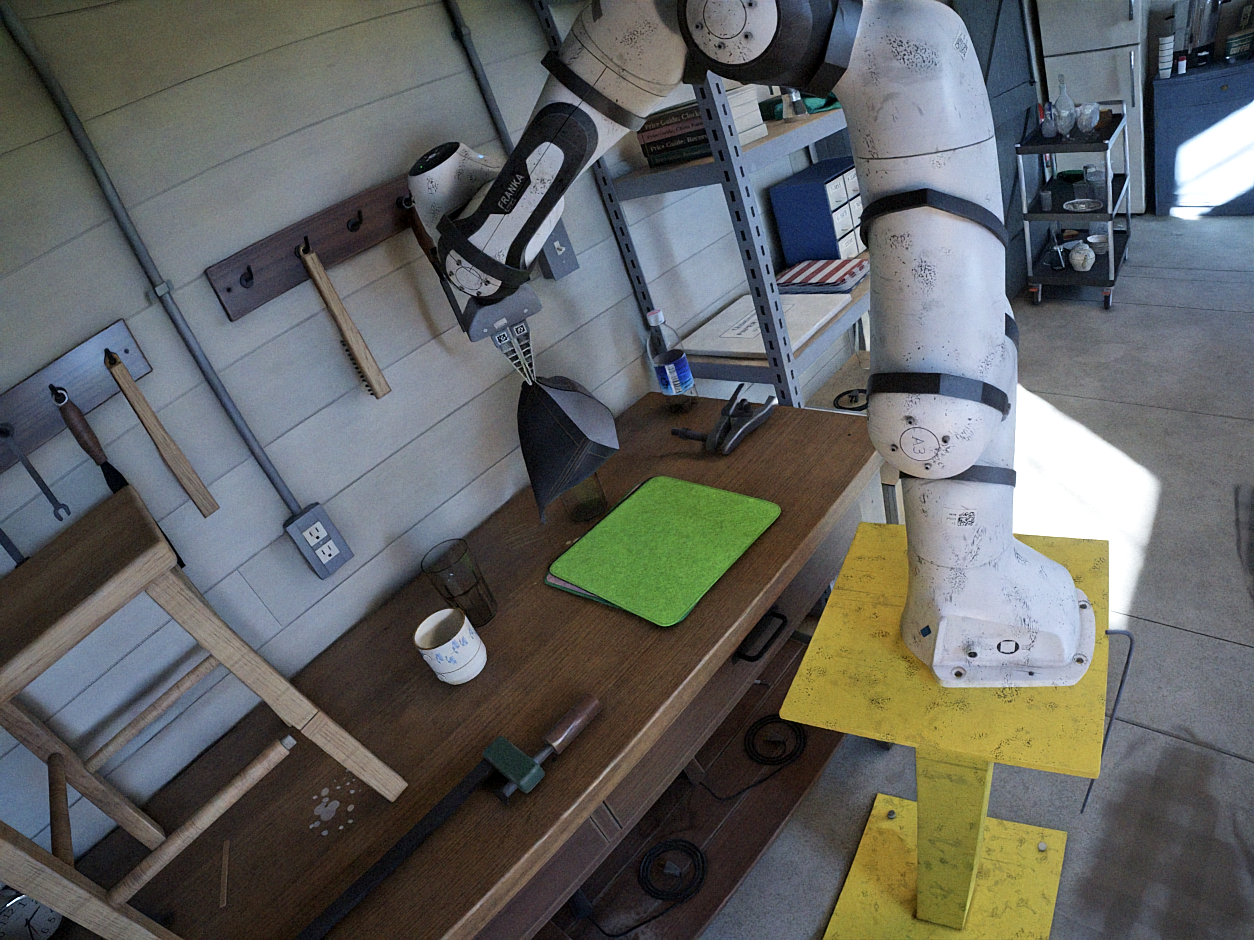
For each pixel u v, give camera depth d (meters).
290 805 0.826
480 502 1.304
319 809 0.807
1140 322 2.658
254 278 0.919
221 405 0.937
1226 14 3.073
